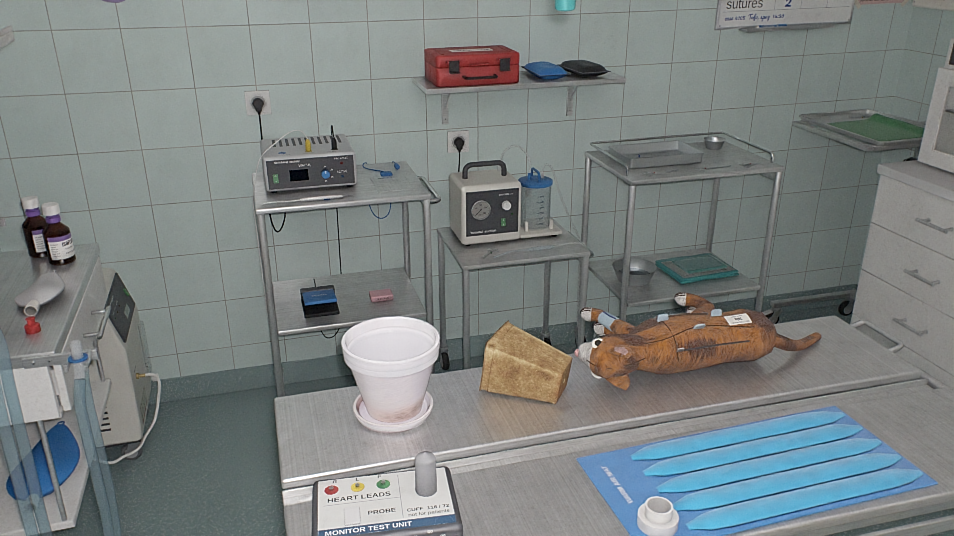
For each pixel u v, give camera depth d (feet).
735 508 4.135
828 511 4.185
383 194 8.624
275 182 8.544
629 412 5.018
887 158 11.857
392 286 9.819
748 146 11.257
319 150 8.725
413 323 5.063
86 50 8.551
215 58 8.922
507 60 9.044
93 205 9.160
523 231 9.960
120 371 8.603
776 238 12.002
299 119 9.421
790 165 11.572
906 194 9.338
